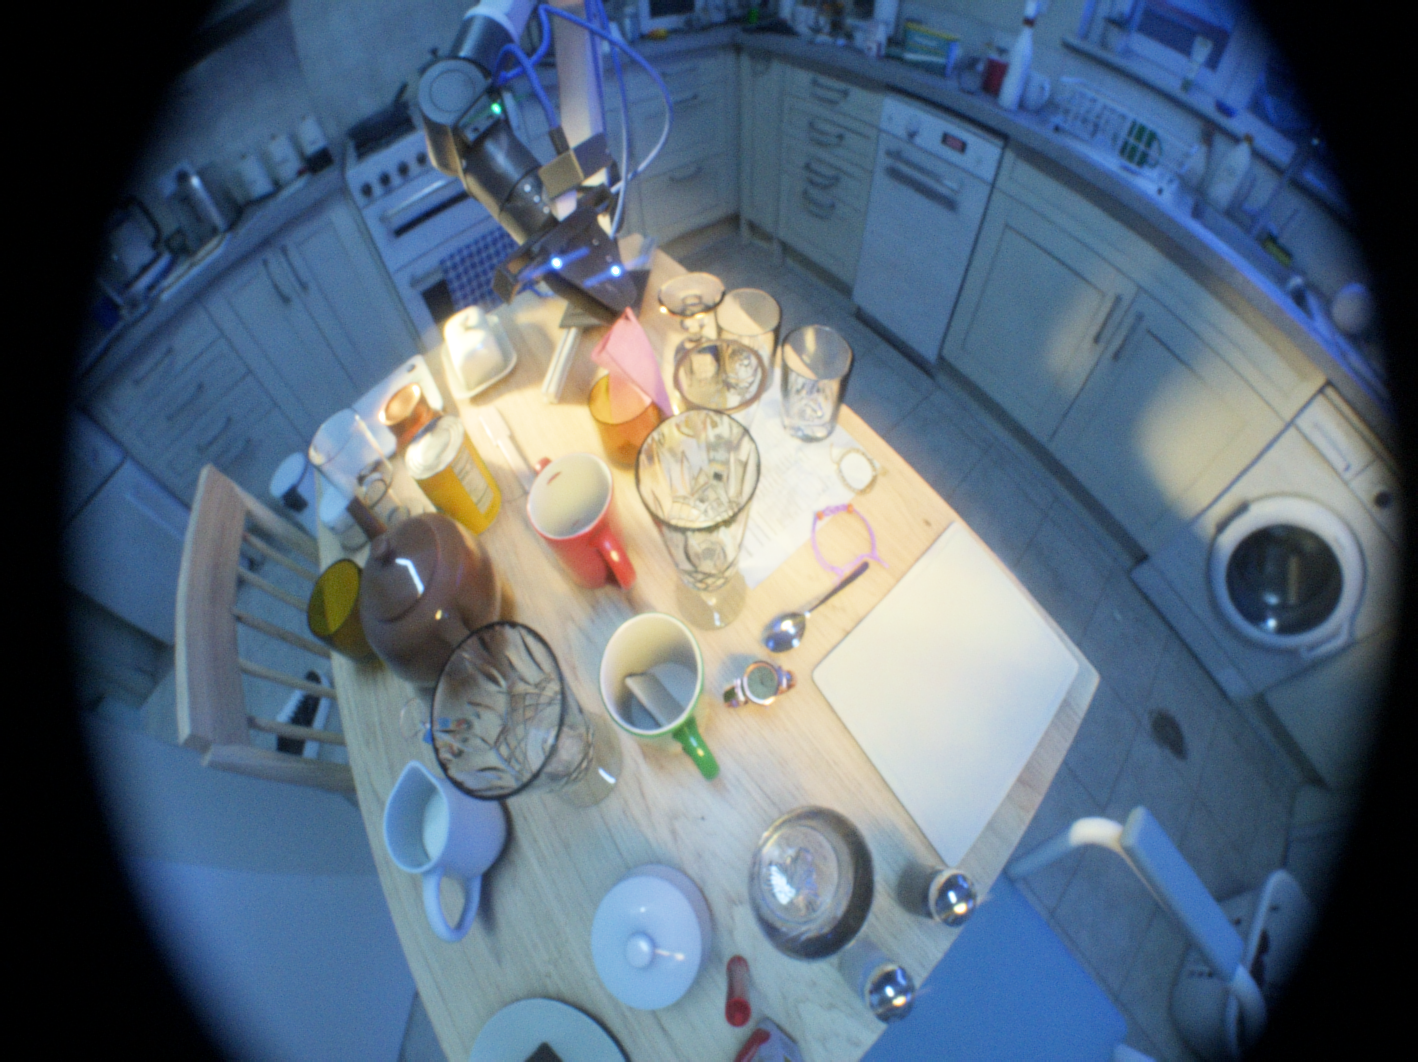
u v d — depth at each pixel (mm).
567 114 451
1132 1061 238
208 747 245
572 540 359
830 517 478
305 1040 424
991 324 1300
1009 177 1002
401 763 350
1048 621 413
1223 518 855
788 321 1853
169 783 392
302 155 1034
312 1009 453
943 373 1632
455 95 255
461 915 256
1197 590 1009
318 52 910
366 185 963
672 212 1861
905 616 417
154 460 829
